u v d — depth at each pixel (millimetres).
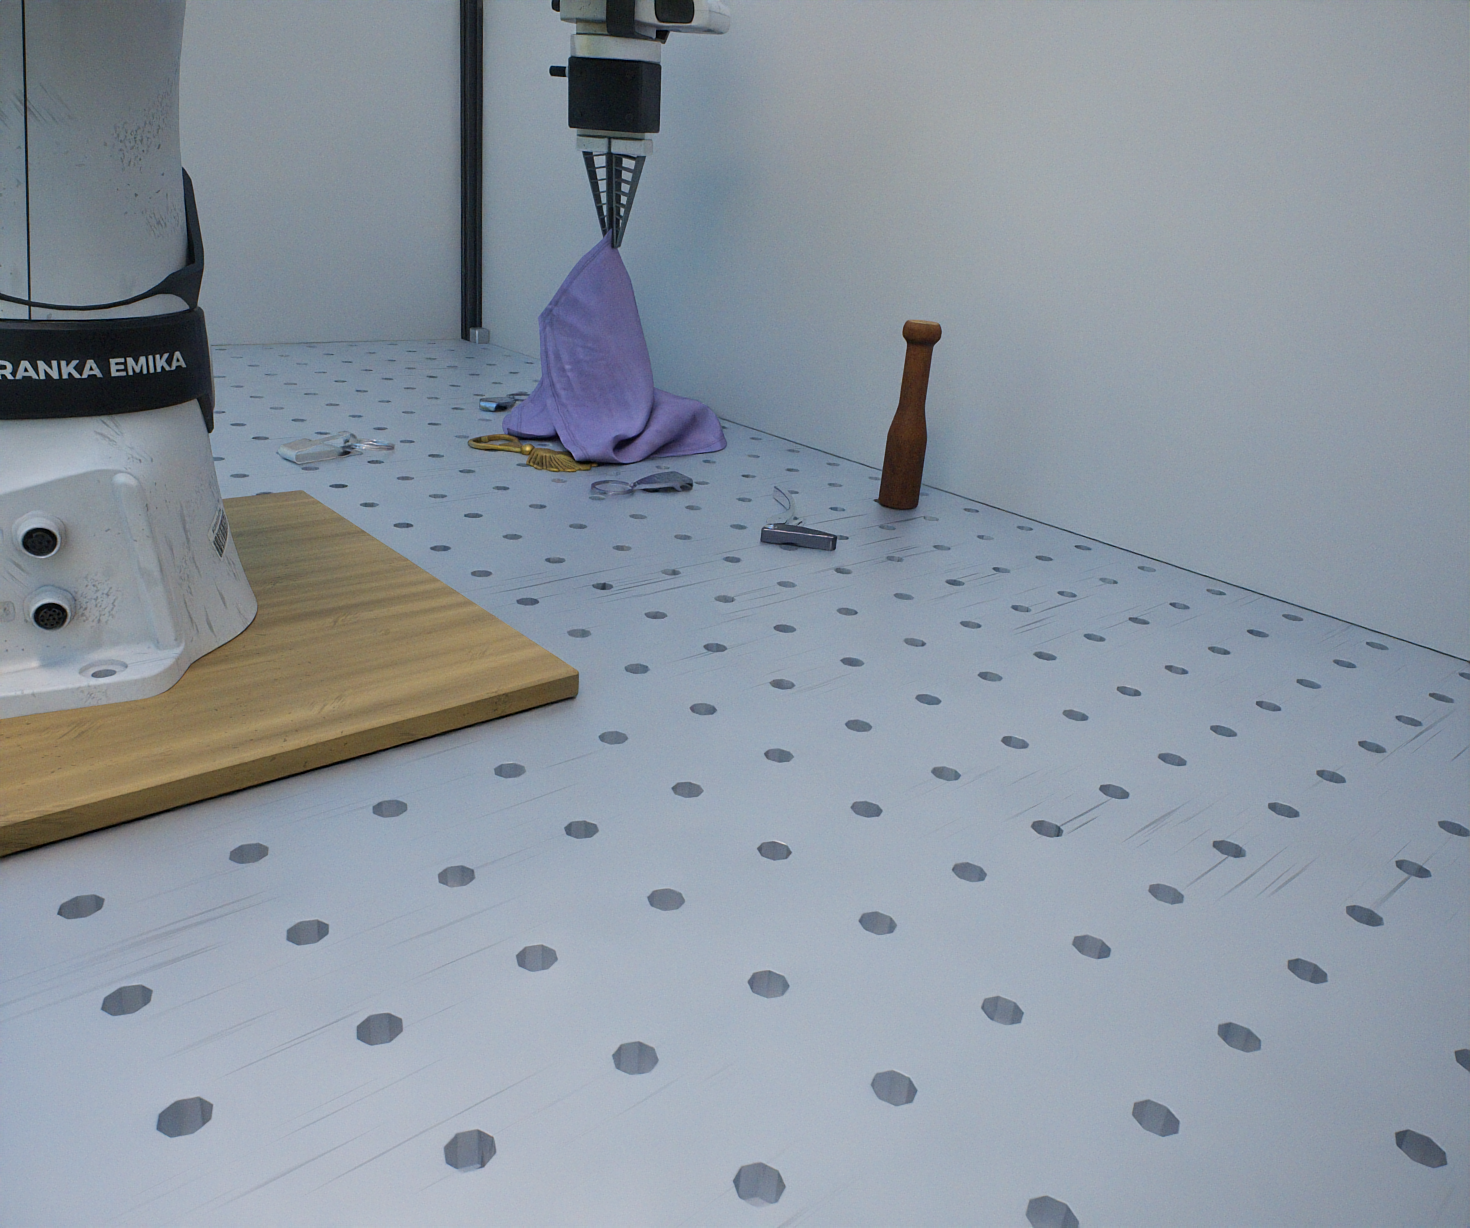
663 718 488
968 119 832
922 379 815
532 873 374
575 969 331
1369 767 506
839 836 412
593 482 840
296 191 1236
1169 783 474
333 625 516
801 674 545
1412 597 662
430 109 1307
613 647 555
